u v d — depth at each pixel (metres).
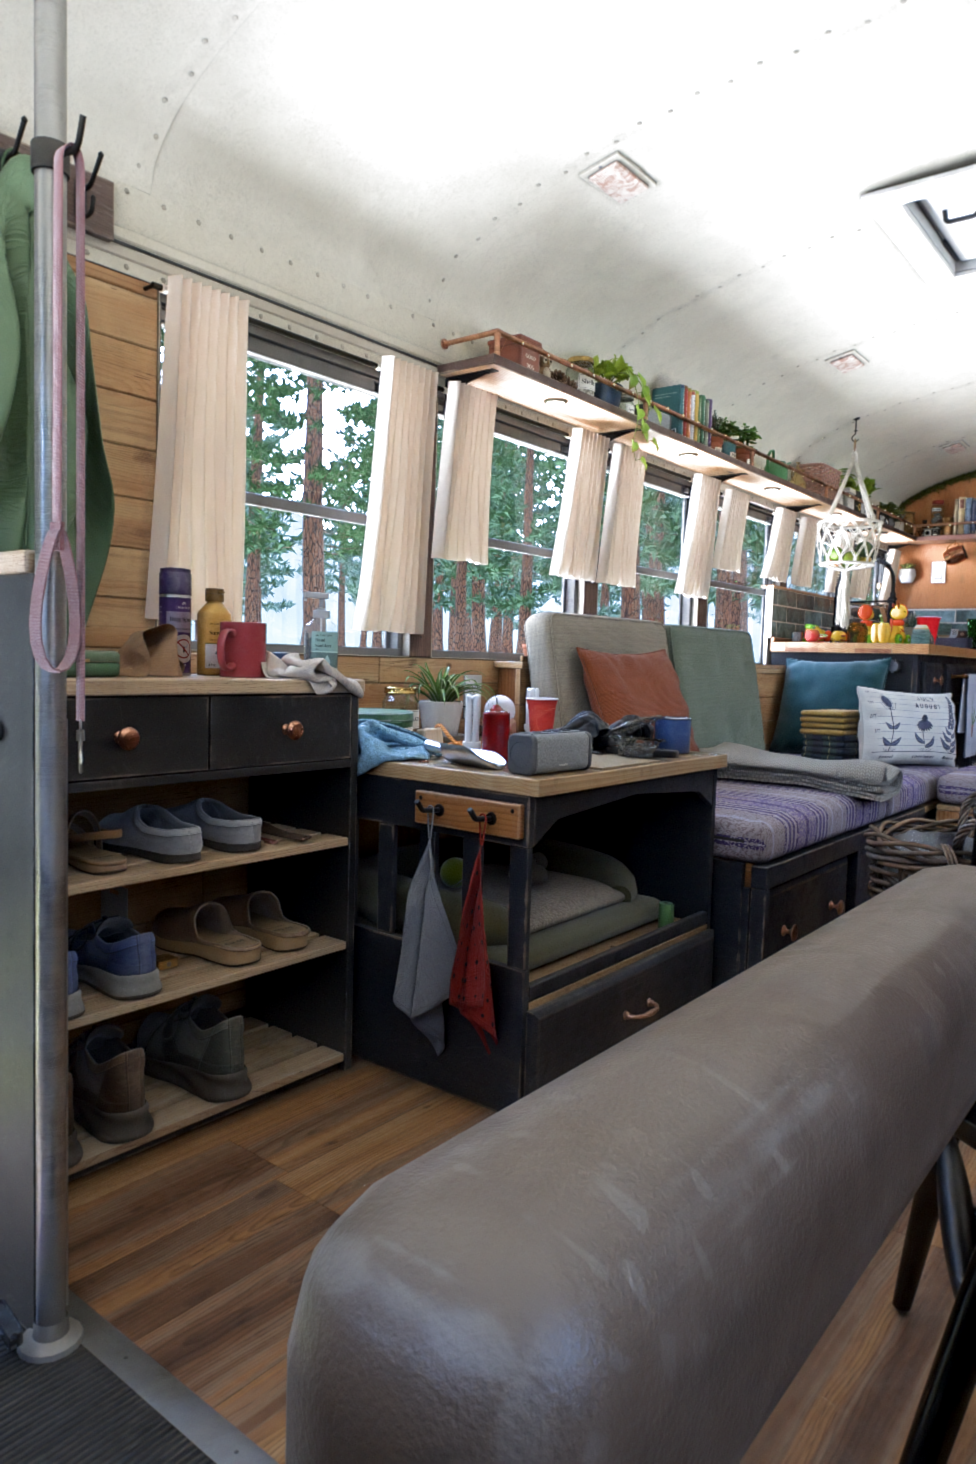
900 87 1.889
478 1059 1.727
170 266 1.790
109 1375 1.062
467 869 1.731
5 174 1.484
